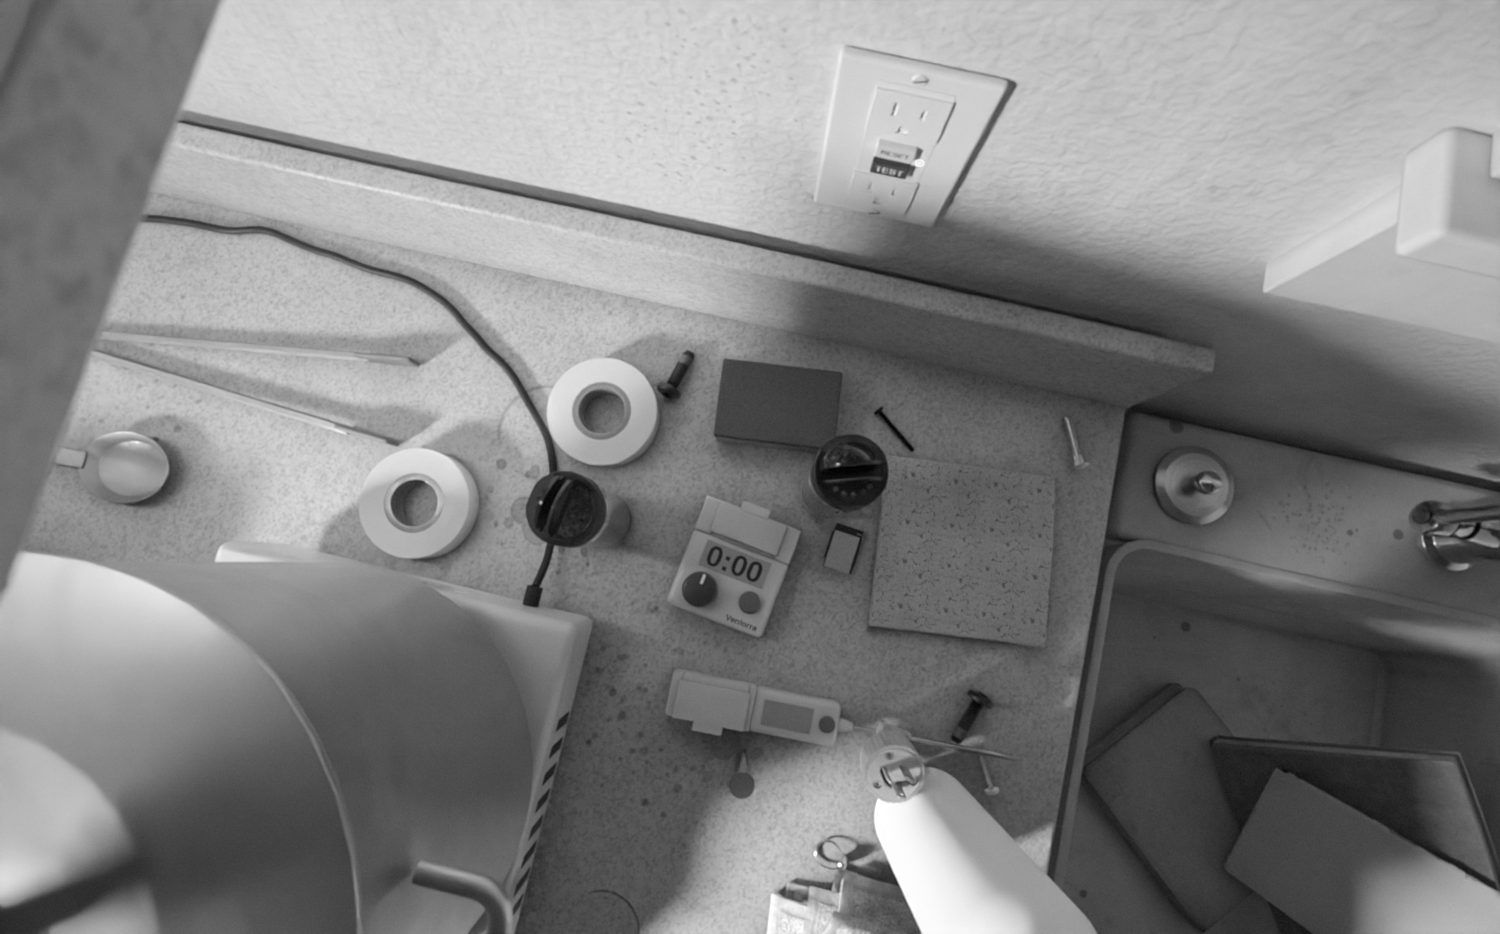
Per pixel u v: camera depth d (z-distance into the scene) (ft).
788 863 1.578
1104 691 2.773
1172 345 1.399
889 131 1.001
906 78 0.897
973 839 1.178
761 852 1.581
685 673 1.583
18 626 0.732
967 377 1.727
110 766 0.699
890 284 1.415
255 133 1.523
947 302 1.410
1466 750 2.424
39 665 0.721
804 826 1.589
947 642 1.643
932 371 1.729
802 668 1.635
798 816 1.591
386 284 1.758
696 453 1.702
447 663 1.132
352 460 1.699
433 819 0.915
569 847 1.582
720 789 1.599
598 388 1.659
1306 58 0.754
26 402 0.252
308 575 1.084
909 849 1.284
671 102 1.084
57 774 0.693
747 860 1.579
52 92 0.237
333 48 1.145
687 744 1.612
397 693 0.949
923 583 1.640
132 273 1.761
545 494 1.227
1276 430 1.890
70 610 0.740
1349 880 2.230
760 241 1.489
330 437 1.706
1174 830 2.598
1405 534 1.841
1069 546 1.673
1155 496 1.849
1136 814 2.605
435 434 1.707
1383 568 1.829
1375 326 1.256
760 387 1.626
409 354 1.734
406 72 1.165
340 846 0.718
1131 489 1.856
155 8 0.265
